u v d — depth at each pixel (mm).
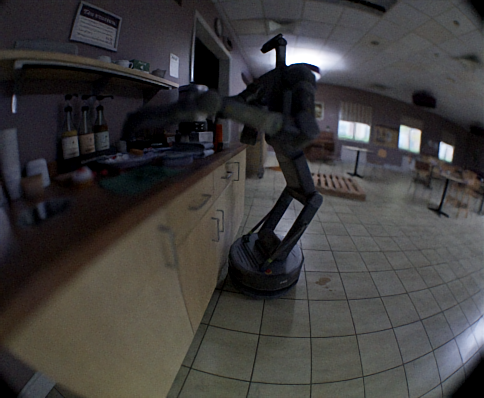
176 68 1387
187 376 555
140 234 378
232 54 3098
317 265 1363
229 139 3491
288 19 2143
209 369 608
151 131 1239
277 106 799
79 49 497
